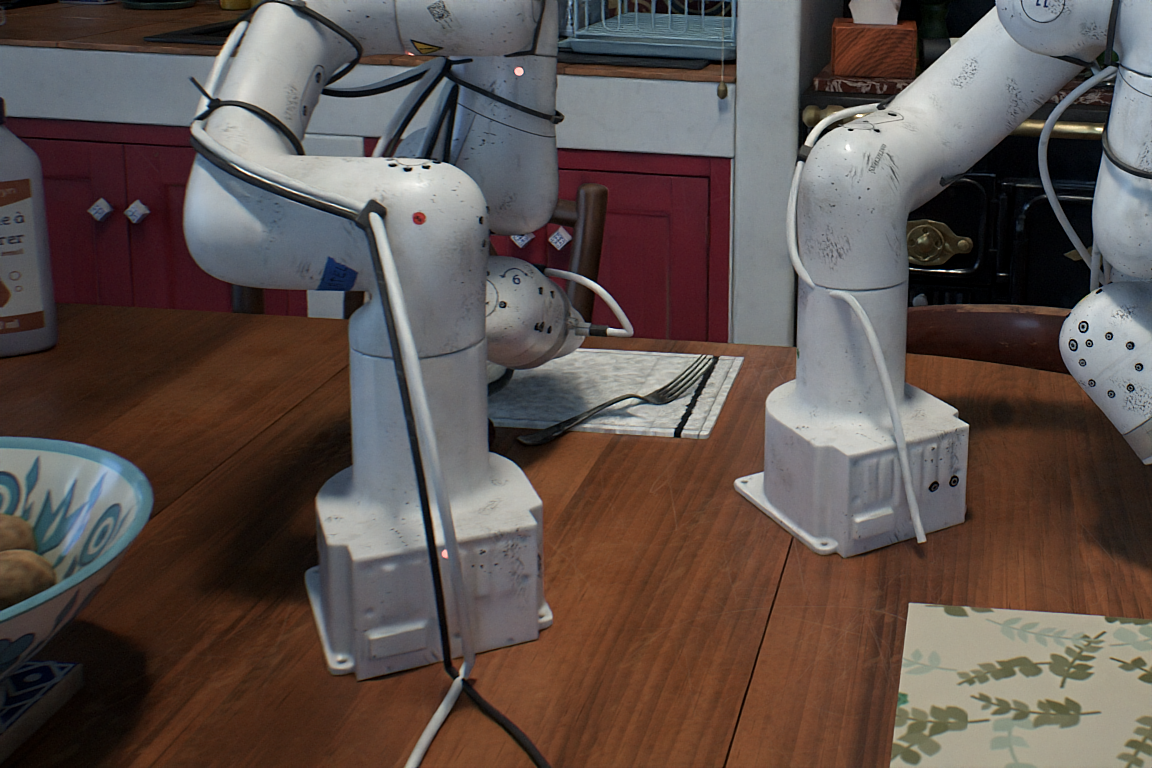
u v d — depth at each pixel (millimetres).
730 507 1038
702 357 1329
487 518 847
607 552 965
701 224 2364
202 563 931
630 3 2917
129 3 2849
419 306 823
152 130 2430
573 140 2350
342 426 1155
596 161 2361
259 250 812
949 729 782
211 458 1087
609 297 1141
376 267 787
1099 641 876
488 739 760
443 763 739
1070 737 779
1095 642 874
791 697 808
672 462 1110
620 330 1147
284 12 916
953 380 1305
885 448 971
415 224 818
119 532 762
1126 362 922
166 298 2486
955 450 1009
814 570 951
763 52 2292
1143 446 929
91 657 822
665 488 1065
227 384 1233
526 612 849
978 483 1093
